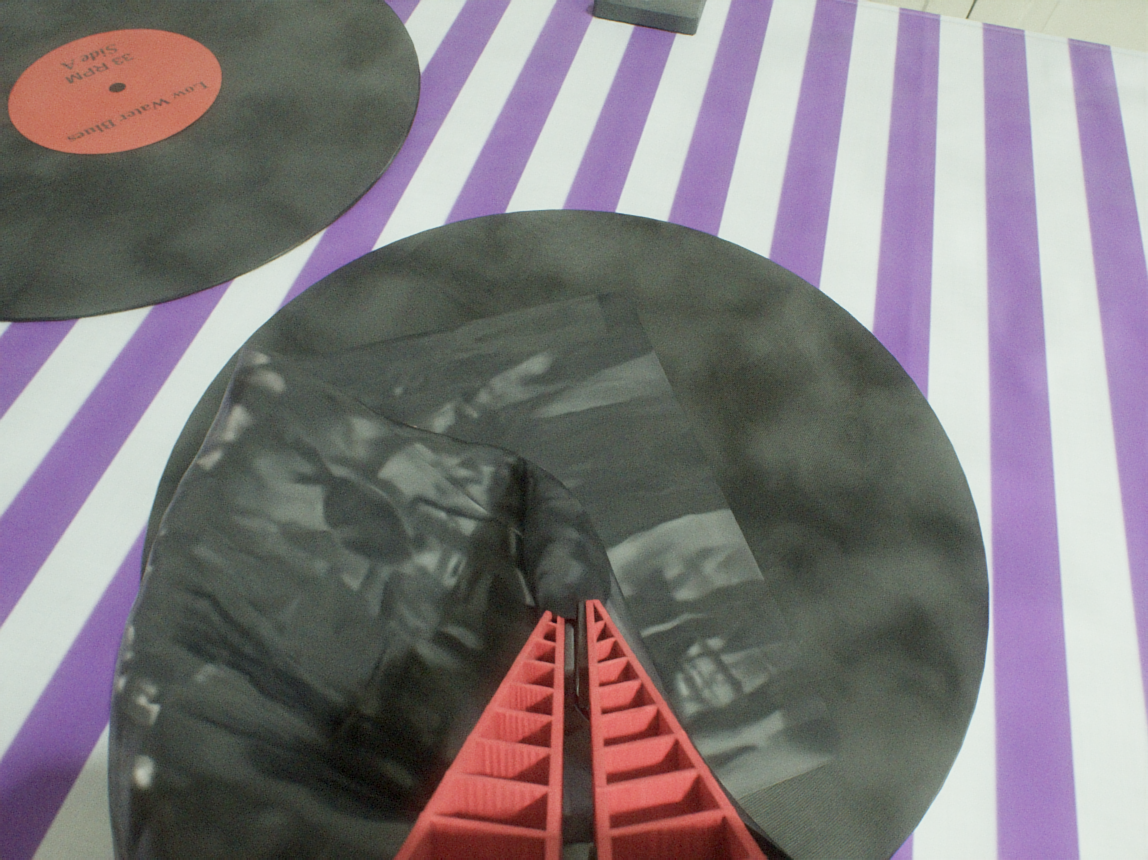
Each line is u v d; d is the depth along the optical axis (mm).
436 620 255
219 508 244
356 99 398
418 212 361
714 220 367
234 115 387
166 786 180
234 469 251
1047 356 334
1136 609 276
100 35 416
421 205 364
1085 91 433
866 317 340
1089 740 252
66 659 250
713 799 108
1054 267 361
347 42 422
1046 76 439
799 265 355
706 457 297
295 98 396
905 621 267
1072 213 381
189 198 356
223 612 226
